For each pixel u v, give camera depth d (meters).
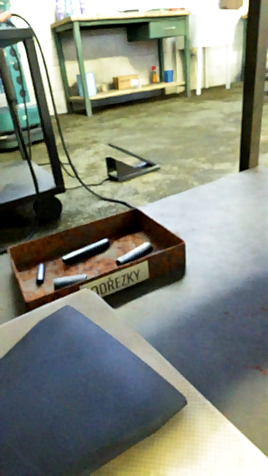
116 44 3.736
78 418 0.218
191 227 0.652
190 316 0.436
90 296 0.372
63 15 3.212
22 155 1.496
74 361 0.261
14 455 0.202
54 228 1.151
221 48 4.515
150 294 0.484
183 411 0.234
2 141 2.185
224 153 1.738
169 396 0.230
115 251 0.594
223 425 0.222
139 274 0.498
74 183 1.548
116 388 0.236
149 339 0.408
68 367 0.256
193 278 0.508
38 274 0.531
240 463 0.200
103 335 0.283
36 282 0.522
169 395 0.231
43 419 0.220
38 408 0.226
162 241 0.594
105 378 0.244
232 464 0.200
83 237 0.621
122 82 3.632
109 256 0.582
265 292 0.463
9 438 0.211
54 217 1.206
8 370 0.259
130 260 0.540
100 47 3.655
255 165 0.928
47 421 0.218
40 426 0.216
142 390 0.233
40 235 1.115
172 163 1.671
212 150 1.808
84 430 0.212
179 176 1.492
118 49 3.770
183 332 0.413
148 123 2.665
